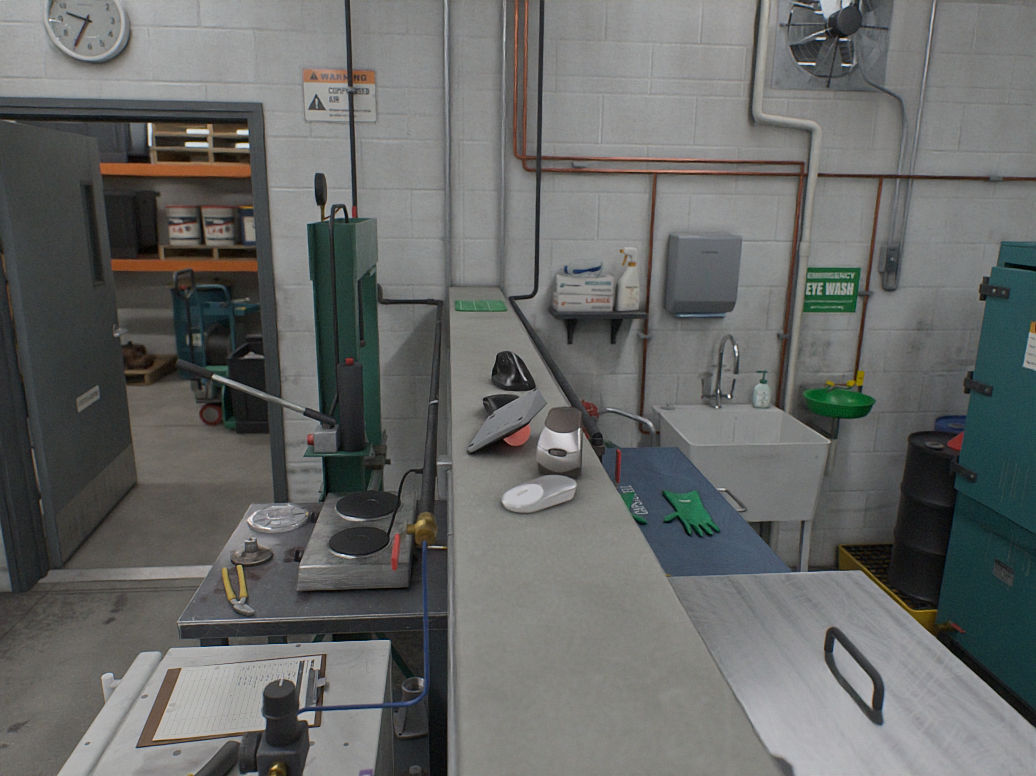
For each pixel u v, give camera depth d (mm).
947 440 3266
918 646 1037
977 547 2842
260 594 1764
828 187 3311
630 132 3176
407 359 3331
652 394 3476
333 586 1767
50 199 3628
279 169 3085
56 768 2385
